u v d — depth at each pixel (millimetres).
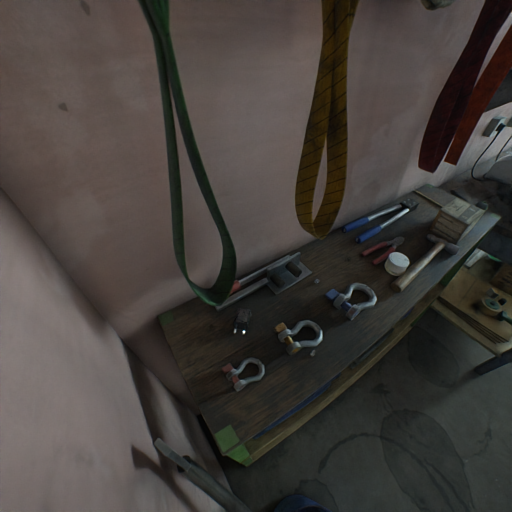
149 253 449
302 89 420
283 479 939
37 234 309
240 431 376
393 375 1261
